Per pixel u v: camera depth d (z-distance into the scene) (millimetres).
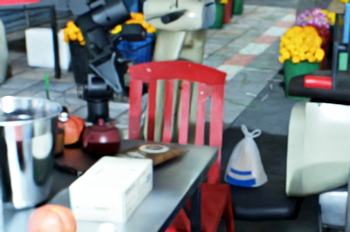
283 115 4942
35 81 5476
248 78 5961
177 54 2561
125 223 1433
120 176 1486
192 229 1915
